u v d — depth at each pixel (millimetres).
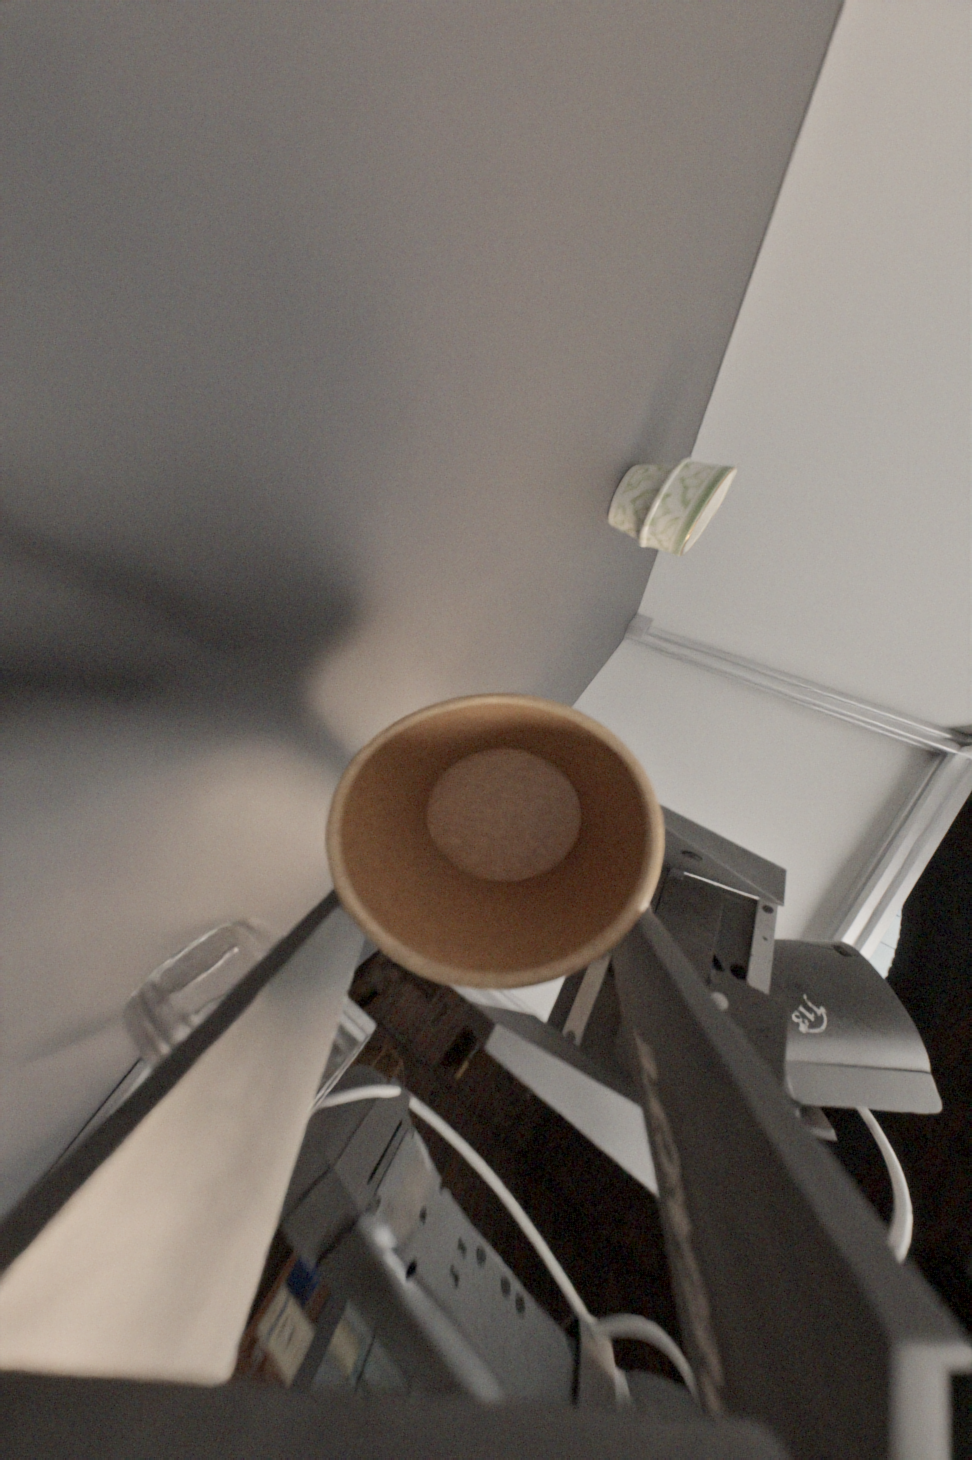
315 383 85
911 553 347
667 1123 53
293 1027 58
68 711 84
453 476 135
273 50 56
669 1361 1400
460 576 175
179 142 54
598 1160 1778
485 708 91
